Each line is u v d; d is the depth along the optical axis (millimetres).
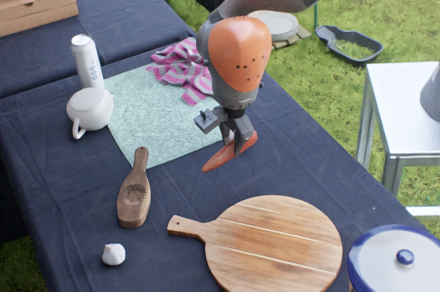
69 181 1524
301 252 1293
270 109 1686
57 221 1426
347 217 1378
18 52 1990
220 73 1218
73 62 1926
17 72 1903
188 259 1319
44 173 1551
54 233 1399
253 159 1541
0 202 2063
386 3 3489
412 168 2488
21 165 1580
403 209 1387
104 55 1947
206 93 1735
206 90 1751
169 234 1375
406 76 1703
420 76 1699
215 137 1607
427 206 2326
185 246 1346
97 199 1471
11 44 2030
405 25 3320
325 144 1565
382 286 963
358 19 3398
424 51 3089
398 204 1398
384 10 3451
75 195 1486
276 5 1212
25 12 2064
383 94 1650
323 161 1519
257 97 1730
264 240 1324
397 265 983
